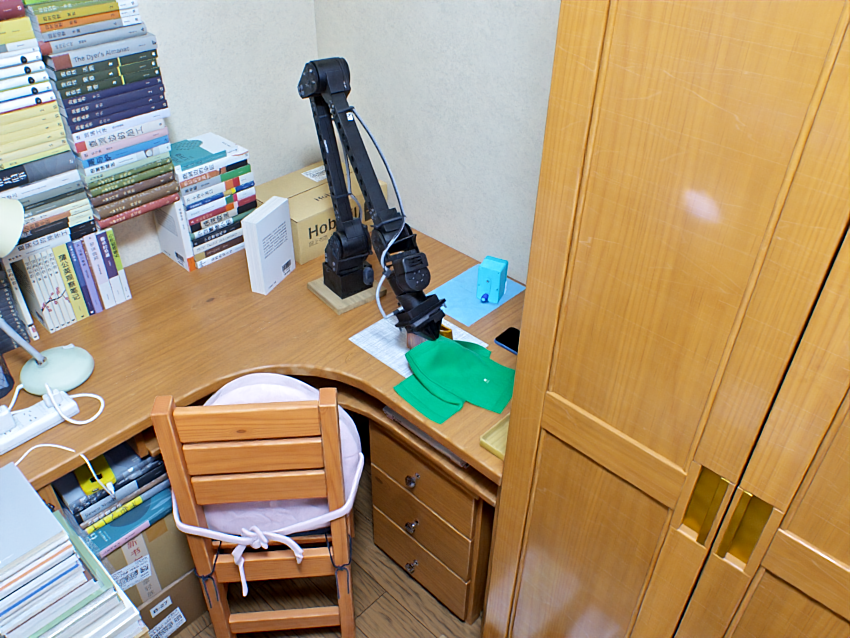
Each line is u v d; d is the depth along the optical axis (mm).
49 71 1468
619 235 908
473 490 1516
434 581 1906
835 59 654
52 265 1631
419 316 1489
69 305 1704
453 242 2045
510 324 1755
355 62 2011
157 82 1622
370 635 1896
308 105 2170
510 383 1577
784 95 700
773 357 820
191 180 1804
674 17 742
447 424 1477
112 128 1588
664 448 1009
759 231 776
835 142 678
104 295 1760
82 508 1543
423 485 1723
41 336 1688
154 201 1752
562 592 1346
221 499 1469
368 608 1958
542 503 1270
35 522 1153
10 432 1395
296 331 1719
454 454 1551
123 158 1636
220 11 1832
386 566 2064
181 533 1738
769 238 767
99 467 1579
